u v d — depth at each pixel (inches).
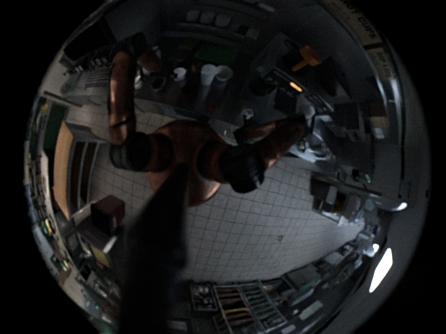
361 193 56.10
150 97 30.69
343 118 29.91
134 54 6.33
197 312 45.96
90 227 33.78
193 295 65.84
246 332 34.16
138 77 27.88
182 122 19.00
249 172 13.88
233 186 15.41
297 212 96.01
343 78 16.08
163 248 2.52
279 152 15.39
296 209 95.13
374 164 39.02
